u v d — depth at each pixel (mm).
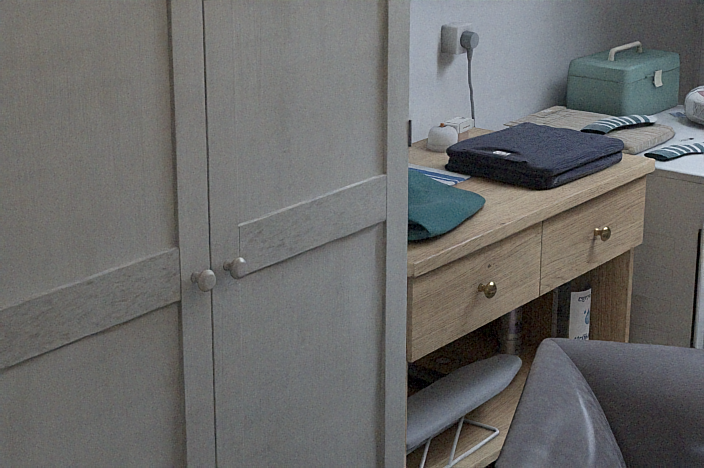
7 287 1873
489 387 3059
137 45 1970
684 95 4521
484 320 2874
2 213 1844
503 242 2875
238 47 2126
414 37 3365
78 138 1919
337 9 2286
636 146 3436
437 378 3324
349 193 2386
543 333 3560
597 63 3742
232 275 2160
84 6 1885
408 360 2703
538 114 3688
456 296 2777
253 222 2212
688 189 3315
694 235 3333
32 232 1888
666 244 3381
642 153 3460
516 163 3084
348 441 2528
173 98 2033
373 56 2380
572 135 3285
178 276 2106
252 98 2170
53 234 1917
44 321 1922
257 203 2223
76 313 1964
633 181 3262
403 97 2452
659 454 2564
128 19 1949
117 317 2025
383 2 2374
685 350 2649
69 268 1950
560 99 3935
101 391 2039
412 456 3030
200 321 2160
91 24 1900
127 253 2028
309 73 2262
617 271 3393
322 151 2323
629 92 3702
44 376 1951
